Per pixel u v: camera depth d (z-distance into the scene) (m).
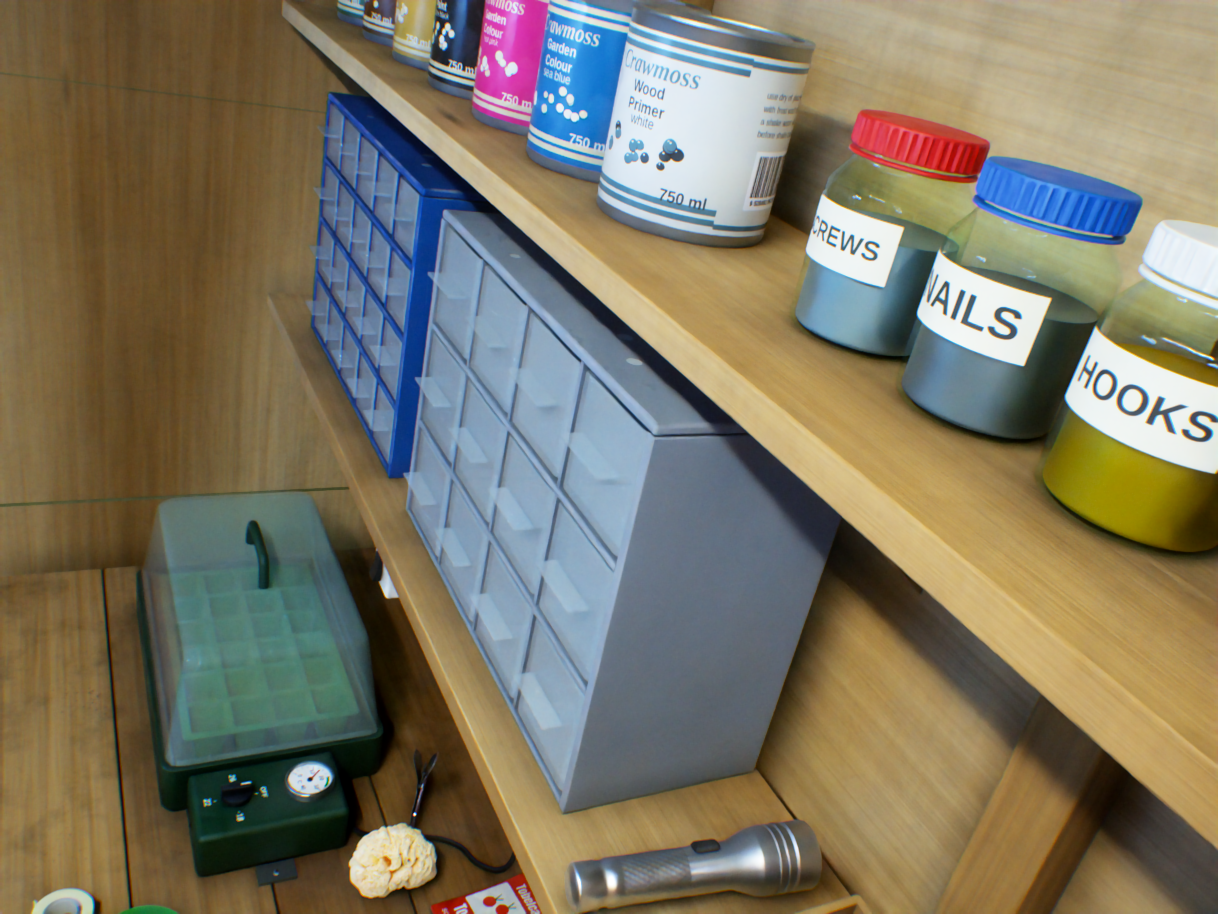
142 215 1.347
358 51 1.013
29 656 1.332
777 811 0.751
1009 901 0.582
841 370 0.472
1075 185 0.395
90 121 1.268
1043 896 0.585
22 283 1.323
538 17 0.765
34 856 1.082
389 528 0.971
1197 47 0.507
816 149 0.762
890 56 0.691
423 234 0.939
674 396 0.613
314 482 1.654
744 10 0.833
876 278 0.472
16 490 1.449
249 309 1.470
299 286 1.486
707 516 0.624
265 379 1.532
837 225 0.476
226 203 1.386
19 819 1.117
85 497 1.499
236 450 1.567
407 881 1.124
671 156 0.596
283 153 1.386
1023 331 0.403
